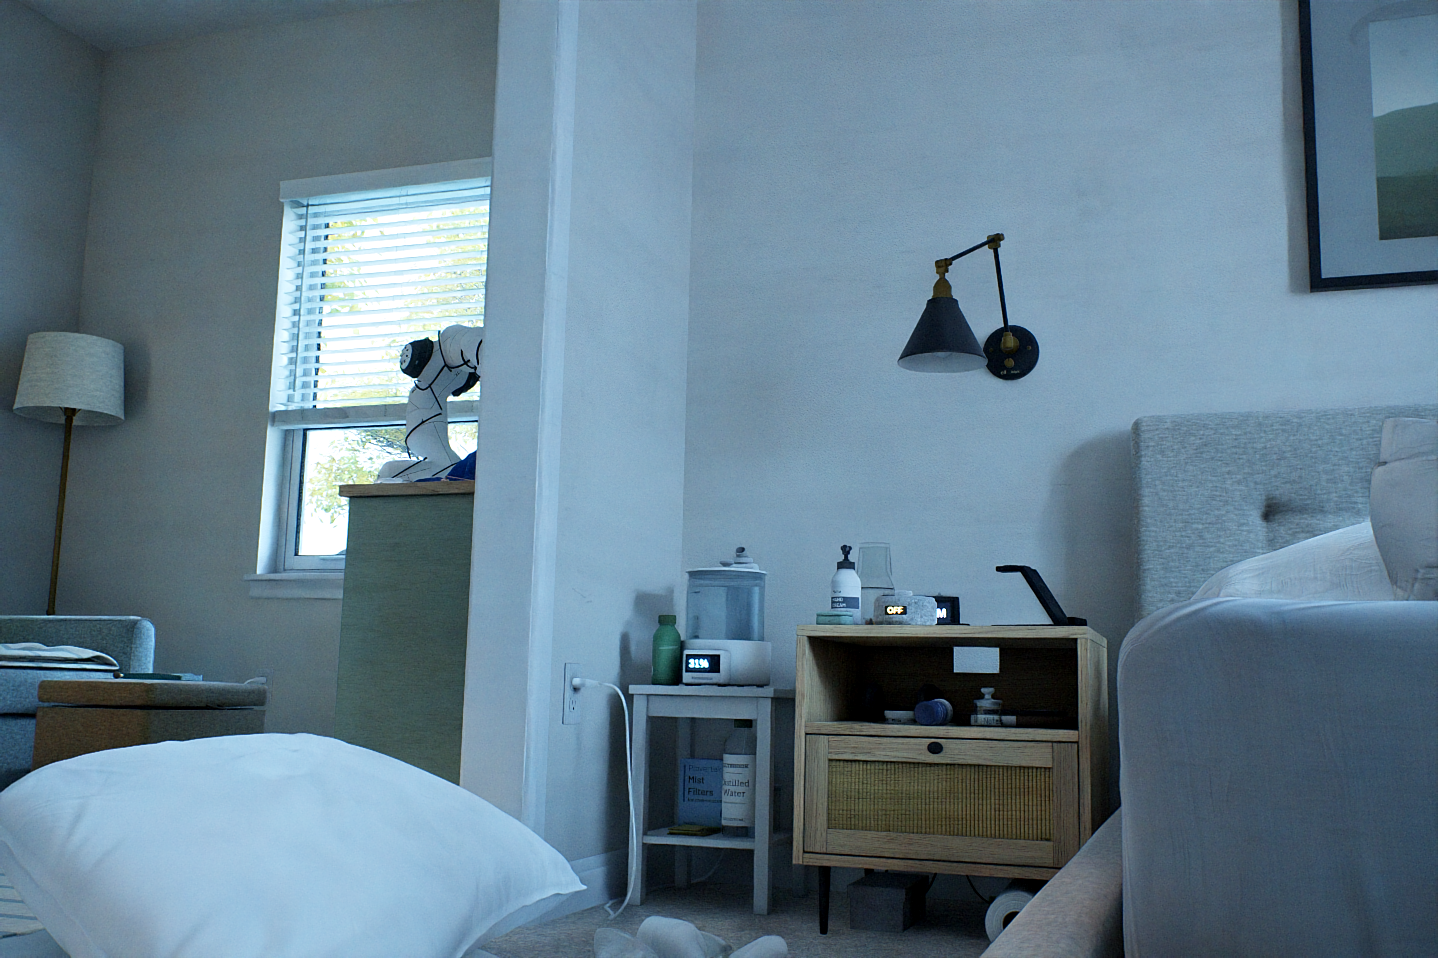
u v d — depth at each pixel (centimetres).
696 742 311.2
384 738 266.2
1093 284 297.5
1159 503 273.7
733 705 268.1
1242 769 74.4
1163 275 293.0
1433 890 70.3
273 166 488.2
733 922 250.5
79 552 490.6
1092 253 298.6
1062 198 302.5
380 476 359.1
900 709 271.6
